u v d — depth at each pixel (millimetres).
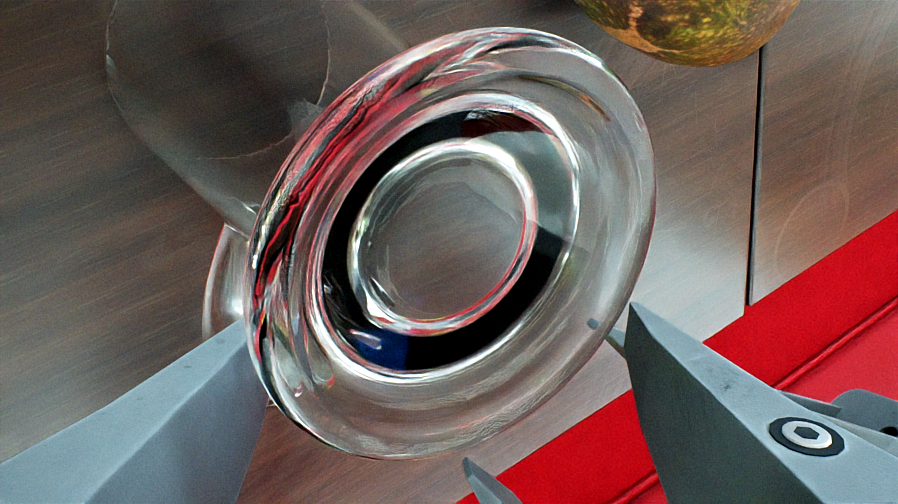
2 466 77
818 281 1185
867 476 74
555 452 999
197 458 95
